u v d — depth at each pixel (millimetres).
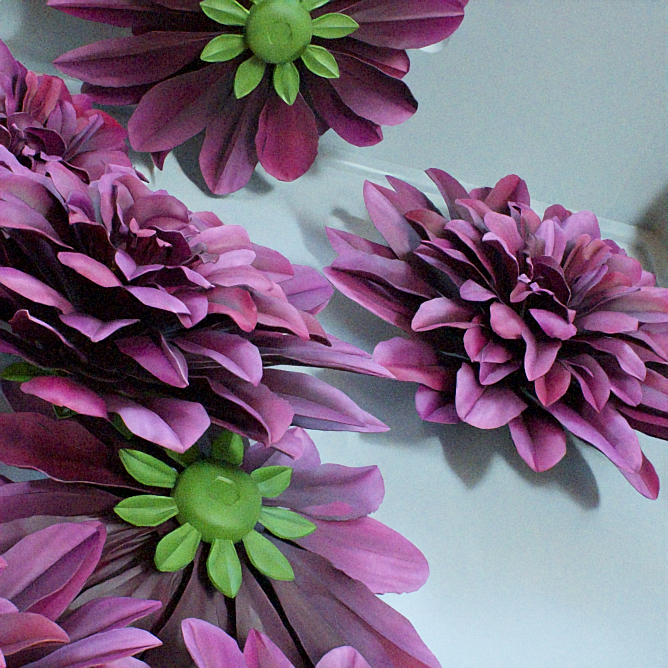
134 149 545
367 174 608
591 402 485
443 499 494
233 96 532
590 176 626
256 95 529
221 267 394
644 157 621
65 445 398
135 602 336
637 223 644
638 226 645
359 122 552
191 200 560
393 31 533
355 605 408
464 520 491
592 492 522
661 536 518
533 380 517
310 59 516
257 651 361
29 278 355
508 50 583
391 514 481
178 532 374
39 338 370
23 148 456
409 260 523
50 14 561
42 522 375
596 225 540
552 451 474
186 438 339
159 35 518
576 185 628
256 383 364
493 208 553
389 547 435
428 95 595
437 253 514
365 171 607
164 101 534
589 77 594
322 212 582
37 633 311
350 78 536
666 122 610
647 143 616
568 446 534
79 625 334
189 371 396
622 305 522
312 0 506
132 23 529
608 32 581
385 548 433
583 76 593
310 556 400
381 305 499
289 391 384
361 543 424
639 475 490
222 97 530
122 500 383
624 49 586
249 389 374
